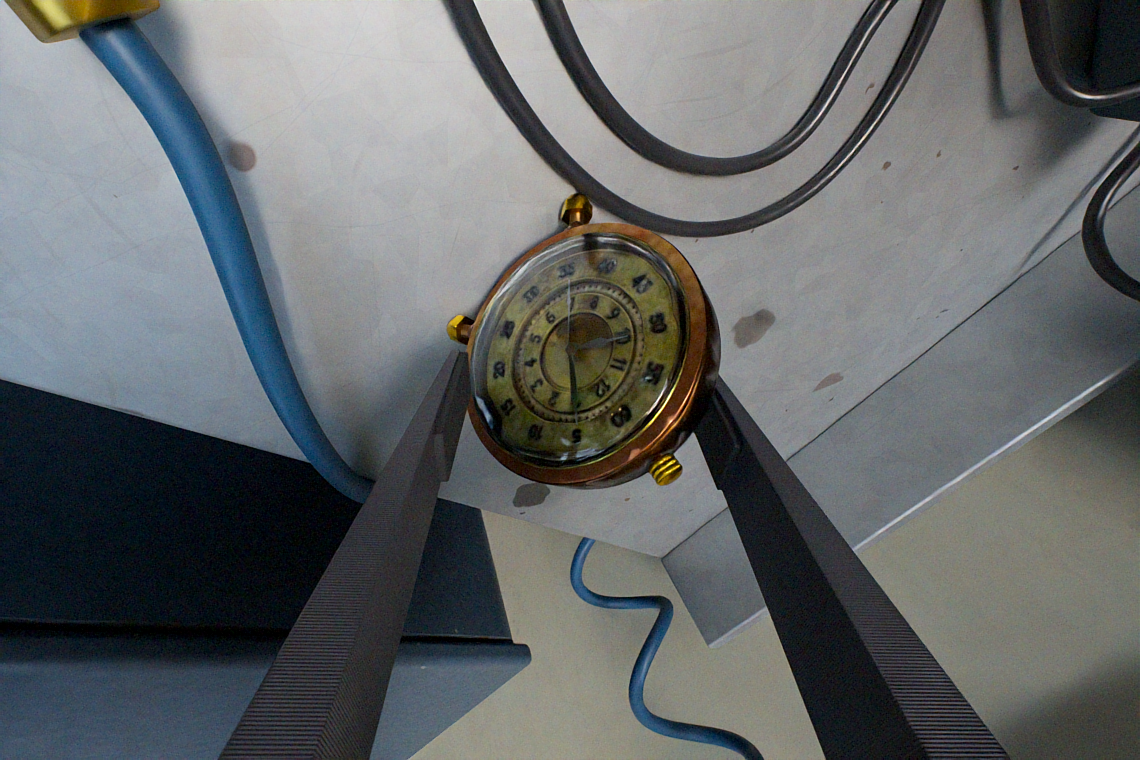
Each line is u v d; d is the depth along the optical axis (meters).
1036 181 0.189
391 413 0.155
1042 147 0.177
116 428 0.191
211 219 0.087
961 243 0.198
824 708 0.061
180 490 0.191
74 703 0.144
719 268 0.162
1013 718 0.205
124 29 0.069
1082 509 0.215
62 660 0.133
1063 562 0.213
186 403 0.129
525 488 0.207
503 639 0.257
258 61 0.089
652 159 0.128
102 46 0.069
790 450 0.269
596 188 0.123
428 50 0.097
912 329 0.229
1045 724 0.198
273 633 0.179
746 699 0.278
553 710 0.366
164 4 0.081
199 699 0.166
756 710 0.273
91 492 0.169
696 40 0.113
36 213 0.093
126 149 0.091
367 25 0.091
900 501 0.229
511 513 0.216
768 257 0.166
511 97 0.103
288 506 0.221
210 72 0.088
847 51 0.124
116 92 0.086
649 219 0.135
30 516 0.152
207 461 0.209
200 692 0.164
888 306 0.210
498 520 0.504
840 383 0.239
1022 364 0.217
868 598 0.060
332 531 0.228
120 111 0.087
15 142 0.085
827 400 0.246
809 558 0.066
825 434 0.265
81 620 0.142
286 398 0.117
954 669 0.223
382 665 0.062
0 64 0.079
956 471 0.218
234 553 0.188
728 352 0.193
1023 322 0.223
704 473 0.252
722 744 0.244
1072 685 0.198
